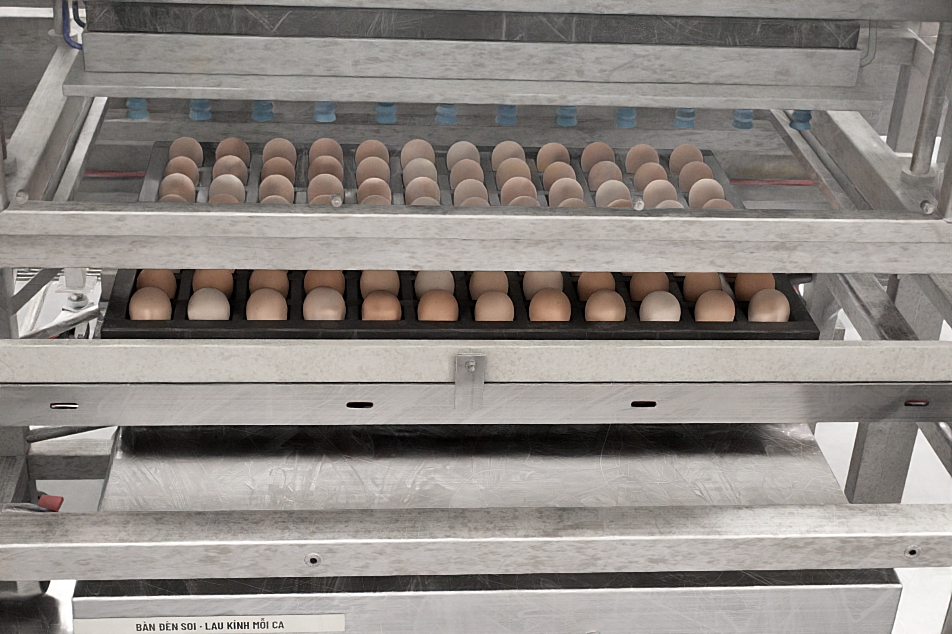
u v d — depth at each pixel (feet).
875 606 4.463
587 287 5.214
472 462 4.941
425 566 4.251
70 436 9.754
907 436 7.906
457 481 4.838
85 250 4.351
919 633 7.323
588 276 5.219
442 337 4.922
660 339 5.003
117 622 4.231
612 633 4.422
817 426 10.358
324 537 4.194
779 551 4.342
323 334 4.876
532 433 5.119
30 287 7.430
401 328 4.903
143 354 4.779
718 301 5.071
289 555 4.188
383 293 4.978
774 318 5.090
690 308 5.210
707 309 5.076
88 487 9.258
